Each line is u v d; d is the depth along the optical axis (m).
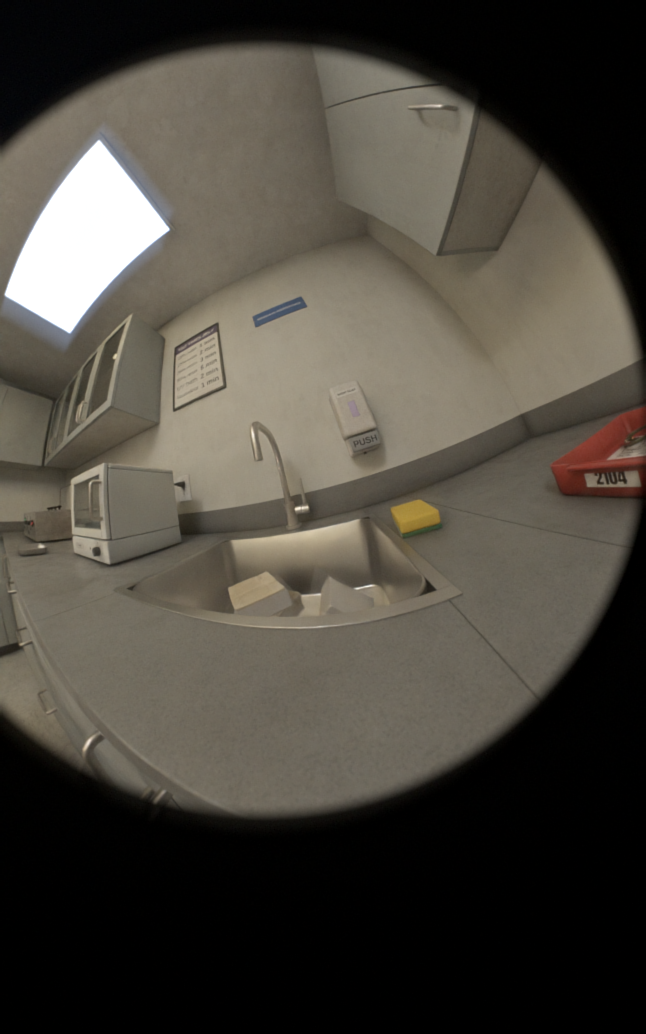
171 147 0.302
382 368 0.632
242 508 0.685
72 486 0.476
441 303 0.581
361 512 0.489
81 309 0.859
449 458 0.467
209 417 0.860
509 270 0.232
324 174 0.504
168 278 0.952
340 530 0.437
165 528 0.537
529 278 0.184
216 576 0.436
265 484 0.689
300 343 0.787
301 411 0.709
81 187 0.289
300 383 0.739
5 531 0.717
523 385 0.339
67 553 0.404
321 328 0.769
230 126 0.270
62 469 1.448
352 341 0.702
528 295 0.212
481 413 0.451
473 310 0.451
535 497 0.115
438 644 0.054
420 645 0.061
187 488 0.803
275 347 0.828
